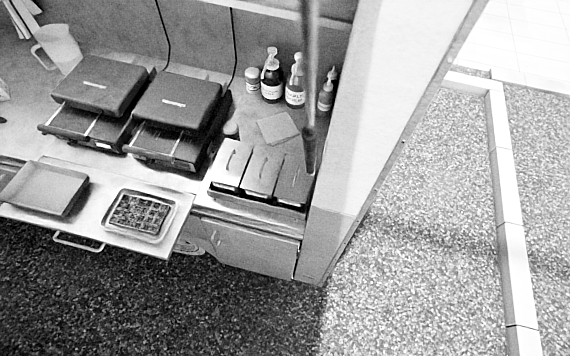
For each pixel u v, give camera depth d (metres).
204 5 1.191
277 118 1.340
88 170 1.156
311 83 0.231
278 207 1.086
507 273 1.935
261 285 1.870
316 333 1.756
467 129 2.612
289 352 1.702
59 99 1.119
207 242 1.382
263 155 1.121
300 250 1.226
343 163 0.691
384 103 0.526
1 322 1.675
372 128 0.581
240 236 1.194
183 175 1.174
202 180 1.169
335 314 1.811
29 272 1.810
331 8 1.090
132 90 1.162
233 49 1.331
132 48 1.457
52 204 1.063
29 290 1.763
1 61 1.399
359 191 0.771
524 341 1.714
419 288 1.923
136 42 1.421
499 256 2.053
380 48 0.445
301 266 1.394
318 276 1.463
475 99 2.801
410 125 0.544
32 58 1.423
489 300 1.914
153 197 1.111
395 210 2.187
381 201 2.214
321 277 1.466
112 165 1.174
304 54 0.188
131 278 1.835
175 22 1.284
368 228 2.100
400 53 0.444
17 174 1.081
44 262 1.845
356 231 2.083
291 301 1.834
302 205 1.077
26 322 1.684
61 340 1.654
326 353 1.708
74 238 1.927
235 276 1.885
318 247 1.151
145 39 1.395
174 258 1.907
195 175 1.178
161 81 1.176
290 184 1.070
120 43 1.449
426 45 0.425
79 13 1.361
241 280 1.876
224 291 1.837
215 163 1.091
